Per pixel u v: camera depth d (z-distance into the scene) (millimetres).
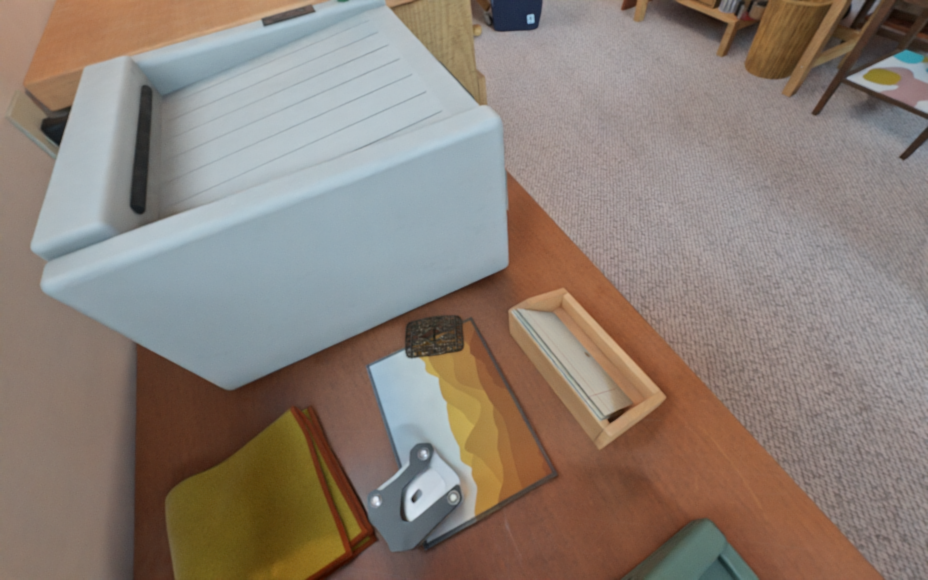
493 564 311
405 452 362
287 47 468
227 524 331
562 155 1710
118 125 336
